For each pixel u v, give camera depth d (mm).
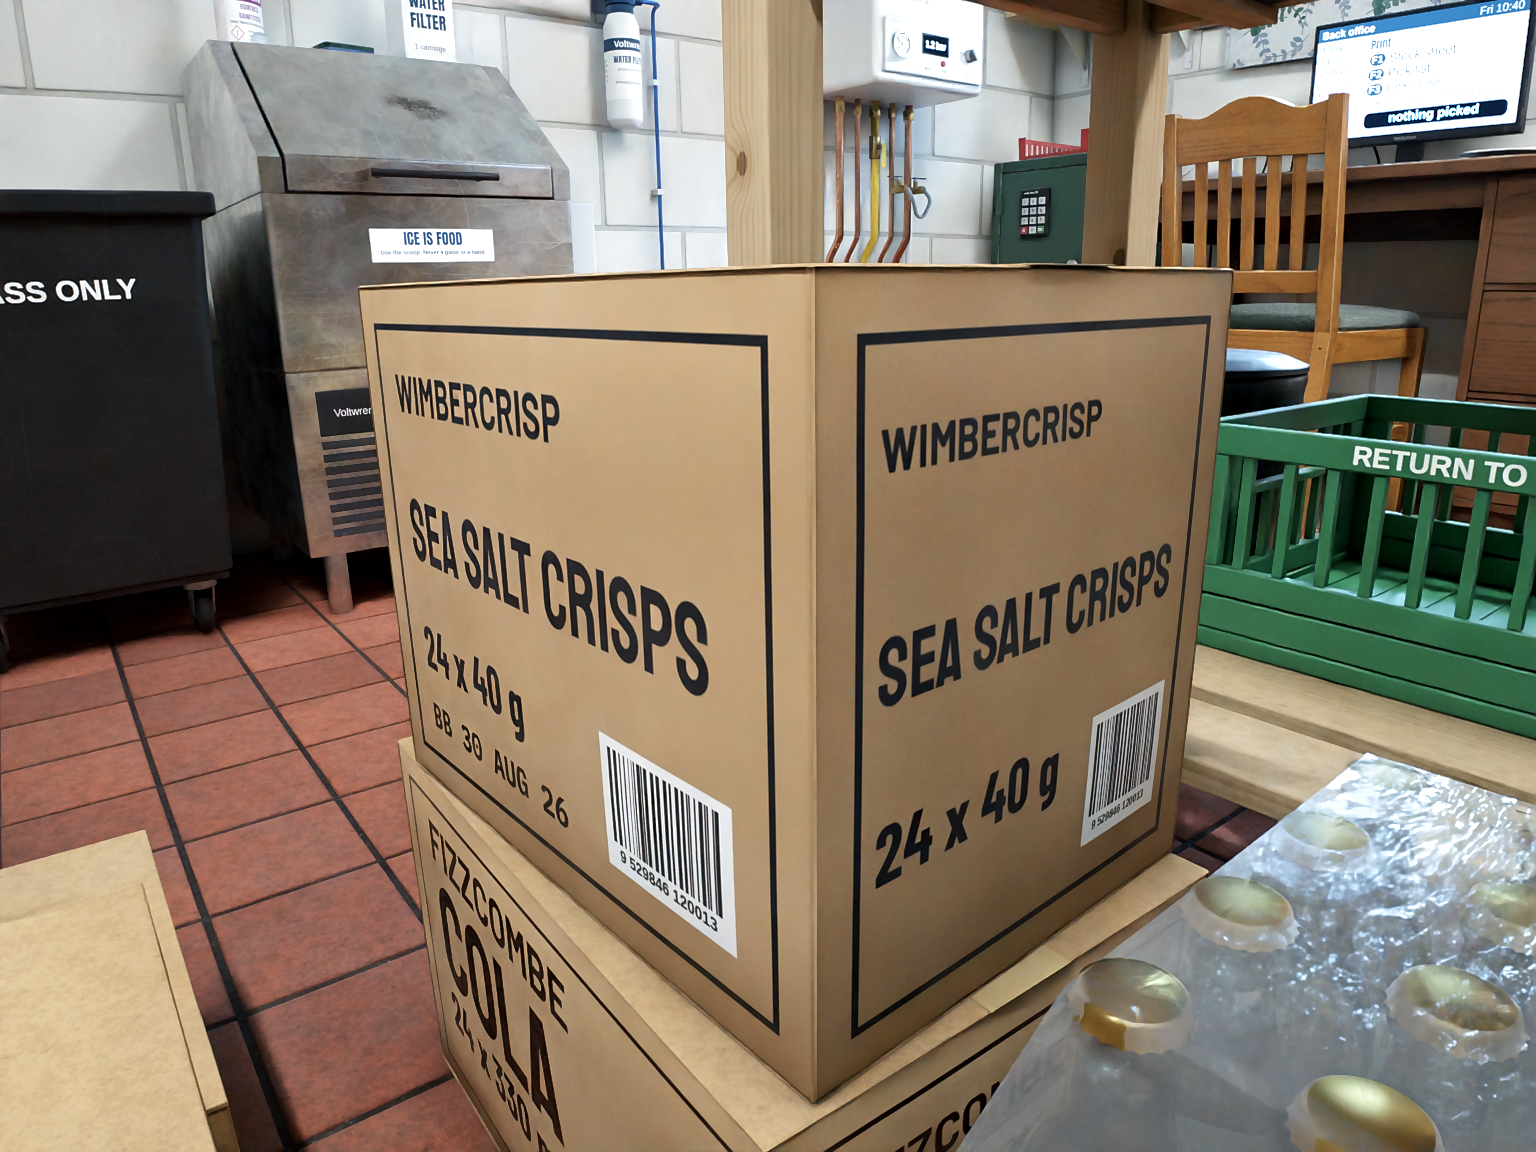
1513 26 2077
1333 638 676
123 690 1335
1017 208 2950
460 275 1608
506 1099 560
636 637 355
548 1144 508
